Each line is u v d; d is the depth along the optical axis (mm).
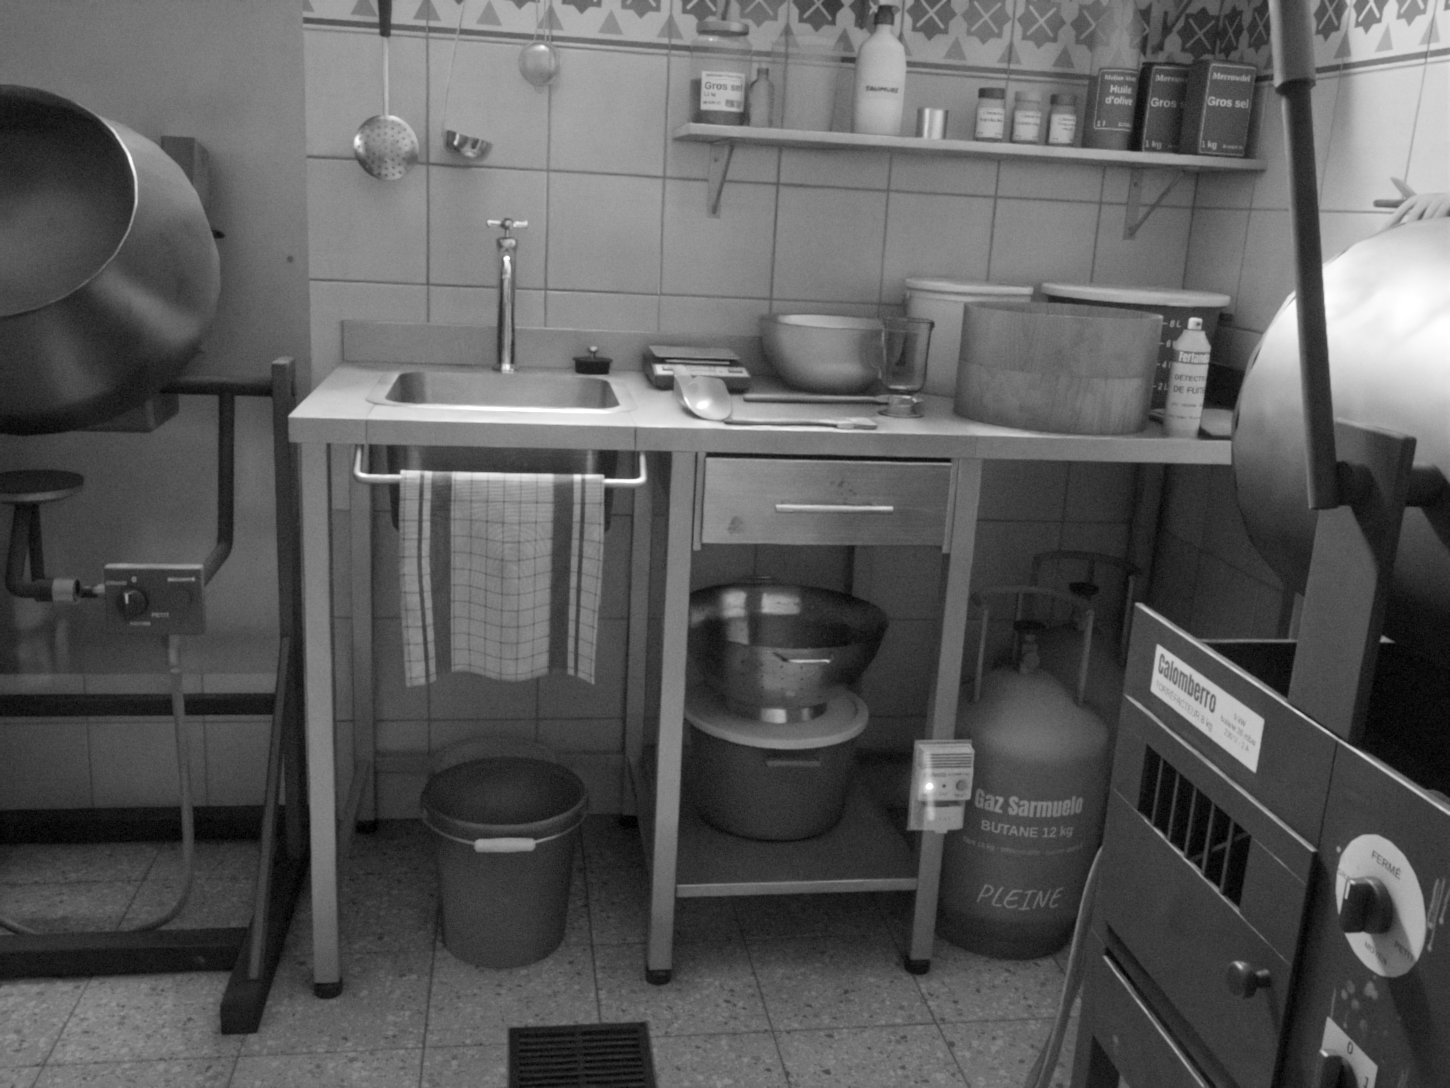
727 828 2193
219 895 2247
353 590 2368
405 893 2286
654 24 2255
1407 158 1887
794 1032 1961
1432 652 1134
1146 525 2572
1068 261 2471
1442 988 927
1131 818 1375
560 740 2558
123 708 2205
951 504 1933
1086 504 2600
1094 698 2319
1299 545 1252
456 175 2268
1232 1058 1178
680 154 2316
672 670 1933
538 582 1797
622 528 2470
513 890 2036
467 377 2234
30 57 2123
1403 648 1444
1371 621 1010
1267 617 2221
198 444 2314
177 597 1715
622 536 2474
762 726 2154
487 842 1976
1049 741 2081
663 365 2197
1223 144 2242
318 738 1877
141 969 2008
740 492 1872
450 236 2292
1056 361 1928
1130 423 1979
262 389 2096
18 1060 1808
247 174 2216
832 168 2362
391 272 2292
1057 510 2594
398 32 2198
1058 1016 1646
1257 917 1142
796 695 2102
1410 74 1884
